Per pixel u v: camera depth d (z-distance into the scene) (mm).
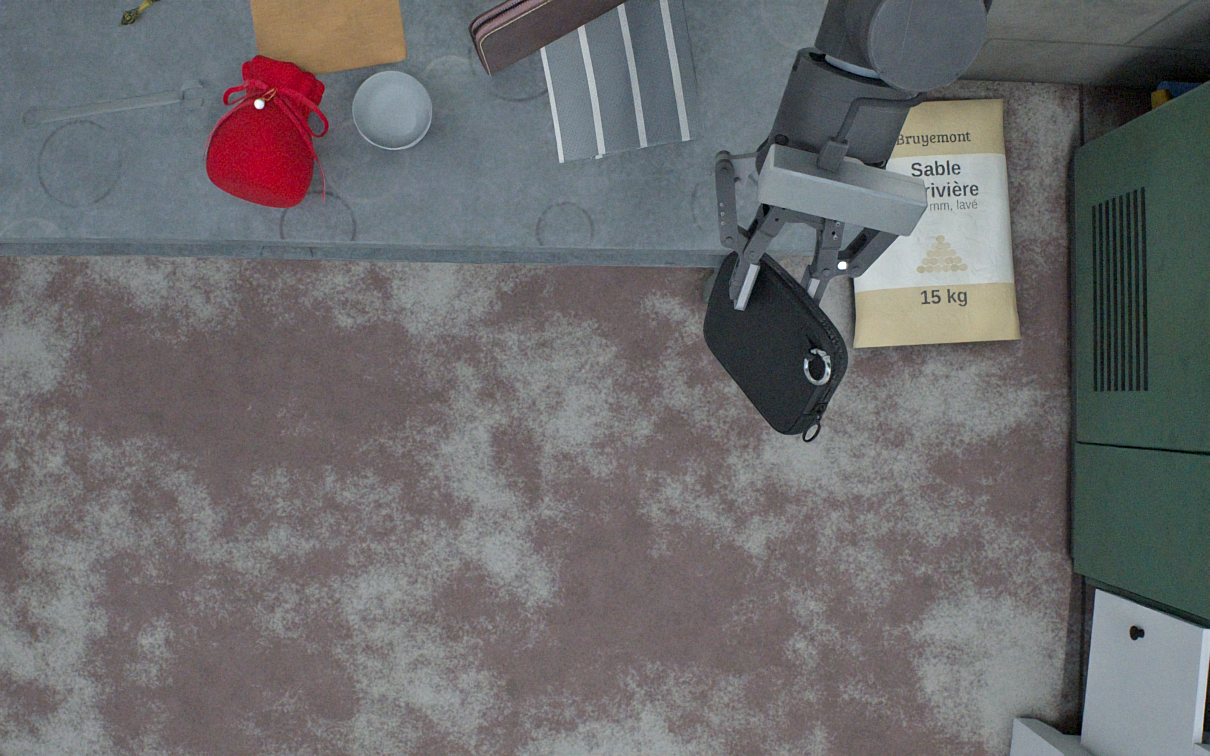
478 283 1780
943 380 1776
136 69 924
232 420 1769
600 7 901
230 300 1778
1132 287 1537
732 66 926
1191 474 1366
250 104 839
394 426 1770
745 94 925
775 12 928
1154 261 1473
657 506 1766
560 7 853
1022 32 1554
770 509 1766
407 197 920
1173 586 1400
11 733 1746
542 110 924
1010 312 1708
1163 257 1448
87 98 923
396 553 1761
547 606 1758
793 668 1755
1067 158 1792
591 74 922
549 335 1777
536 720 1750
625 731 1750
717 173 565
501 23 828
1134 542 1515
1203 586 1326
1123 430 1558
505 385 1773
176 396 1771
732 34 927
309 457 1767
